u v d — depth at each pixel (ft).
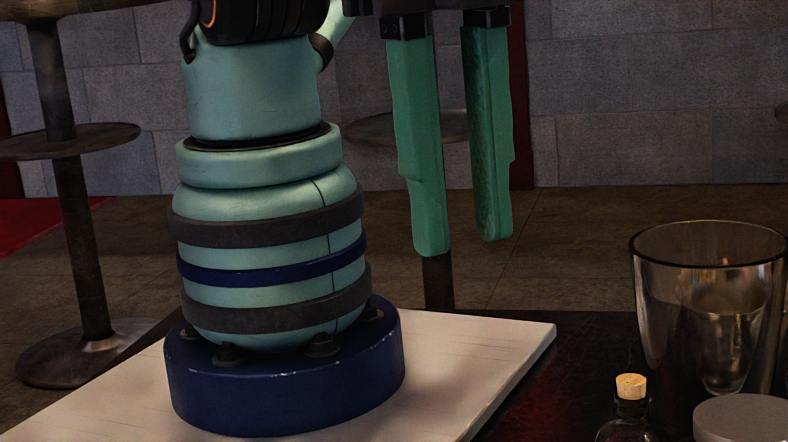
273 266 2.180
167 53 14.591
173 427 2.303
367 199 13.954
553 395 2.387
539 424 2.256
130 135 8.564
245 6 1.989
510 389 2.397
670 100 12.922
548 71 13.224
